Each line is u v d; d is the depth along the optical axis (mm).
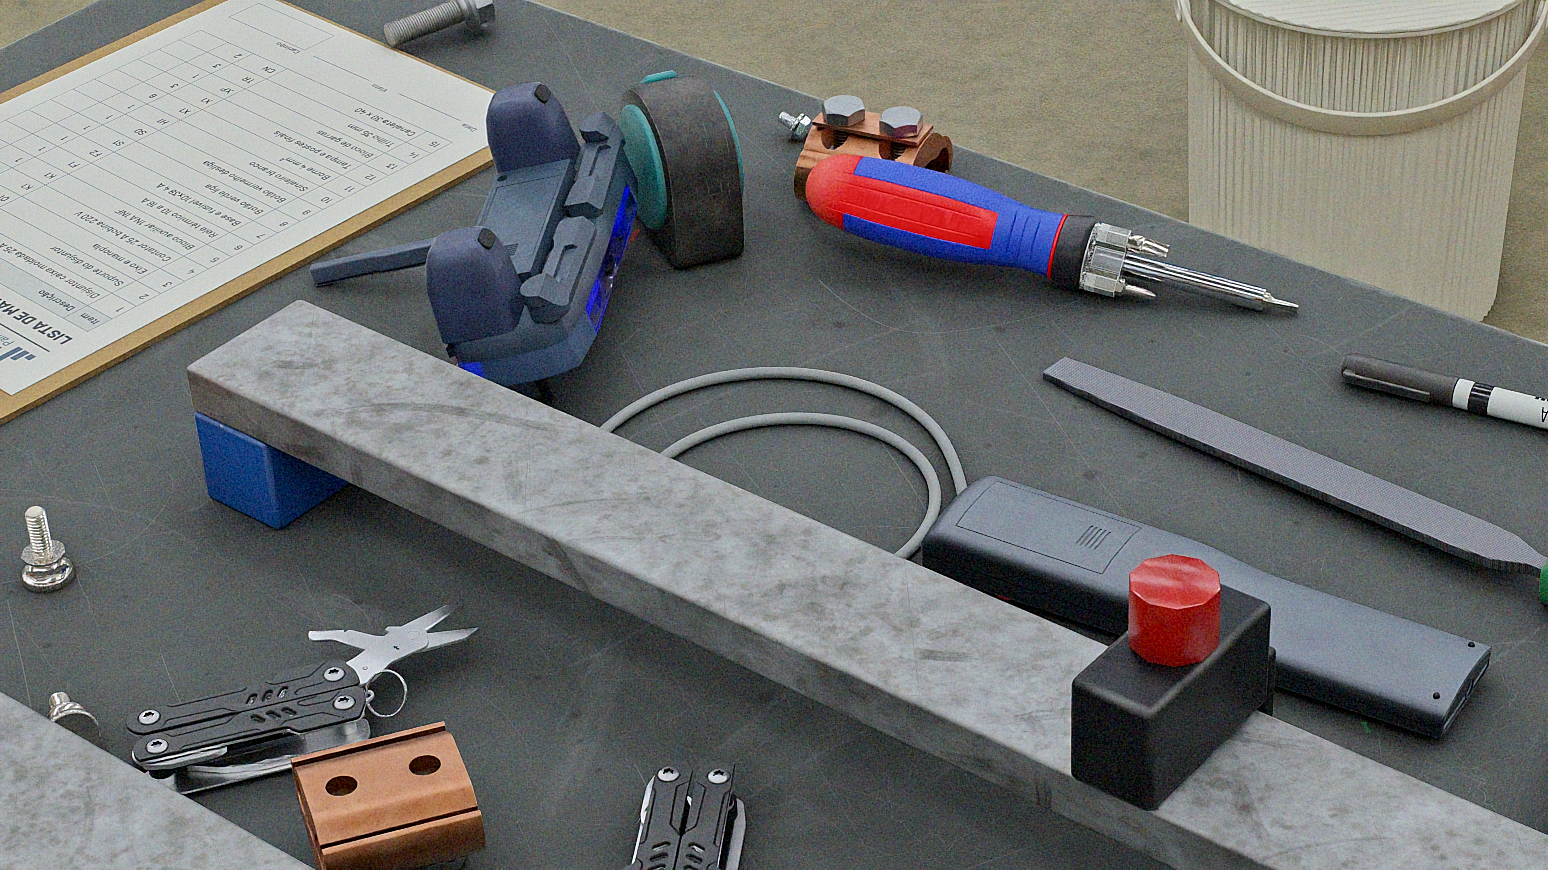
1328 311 1300
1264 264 1332
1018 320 1305
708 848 1020
